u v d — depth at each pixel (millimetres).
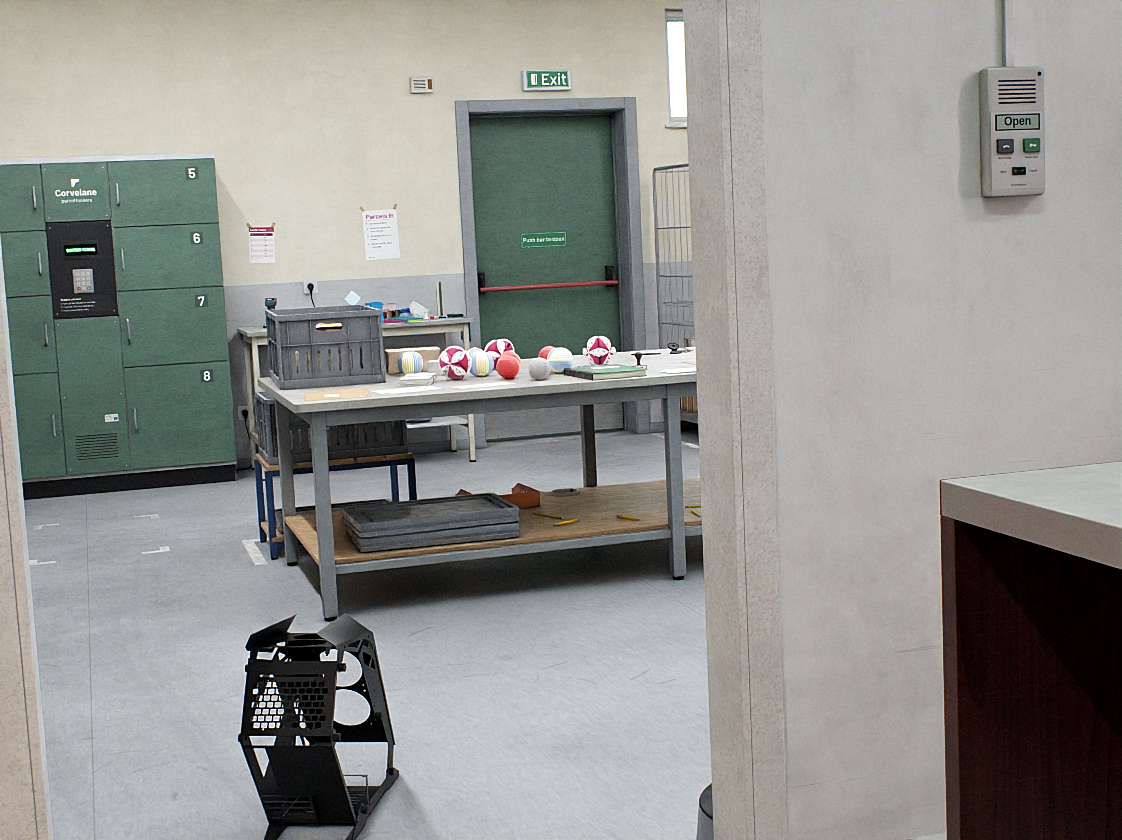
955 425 2583
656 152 9890
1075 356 2640
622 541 5753
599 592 5687
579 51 9676
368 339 5895
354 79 9280
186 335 8645
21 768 2177
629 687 4488
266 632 3436
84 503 8300
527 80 9548
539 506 6340
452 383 5763
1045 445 2639
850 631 2562
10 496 2138
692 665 4683
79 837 3533
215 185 8614
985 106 2517
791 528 2512
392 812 3595
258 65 9107
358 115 9308
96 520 7749
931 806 2640
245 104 9106
